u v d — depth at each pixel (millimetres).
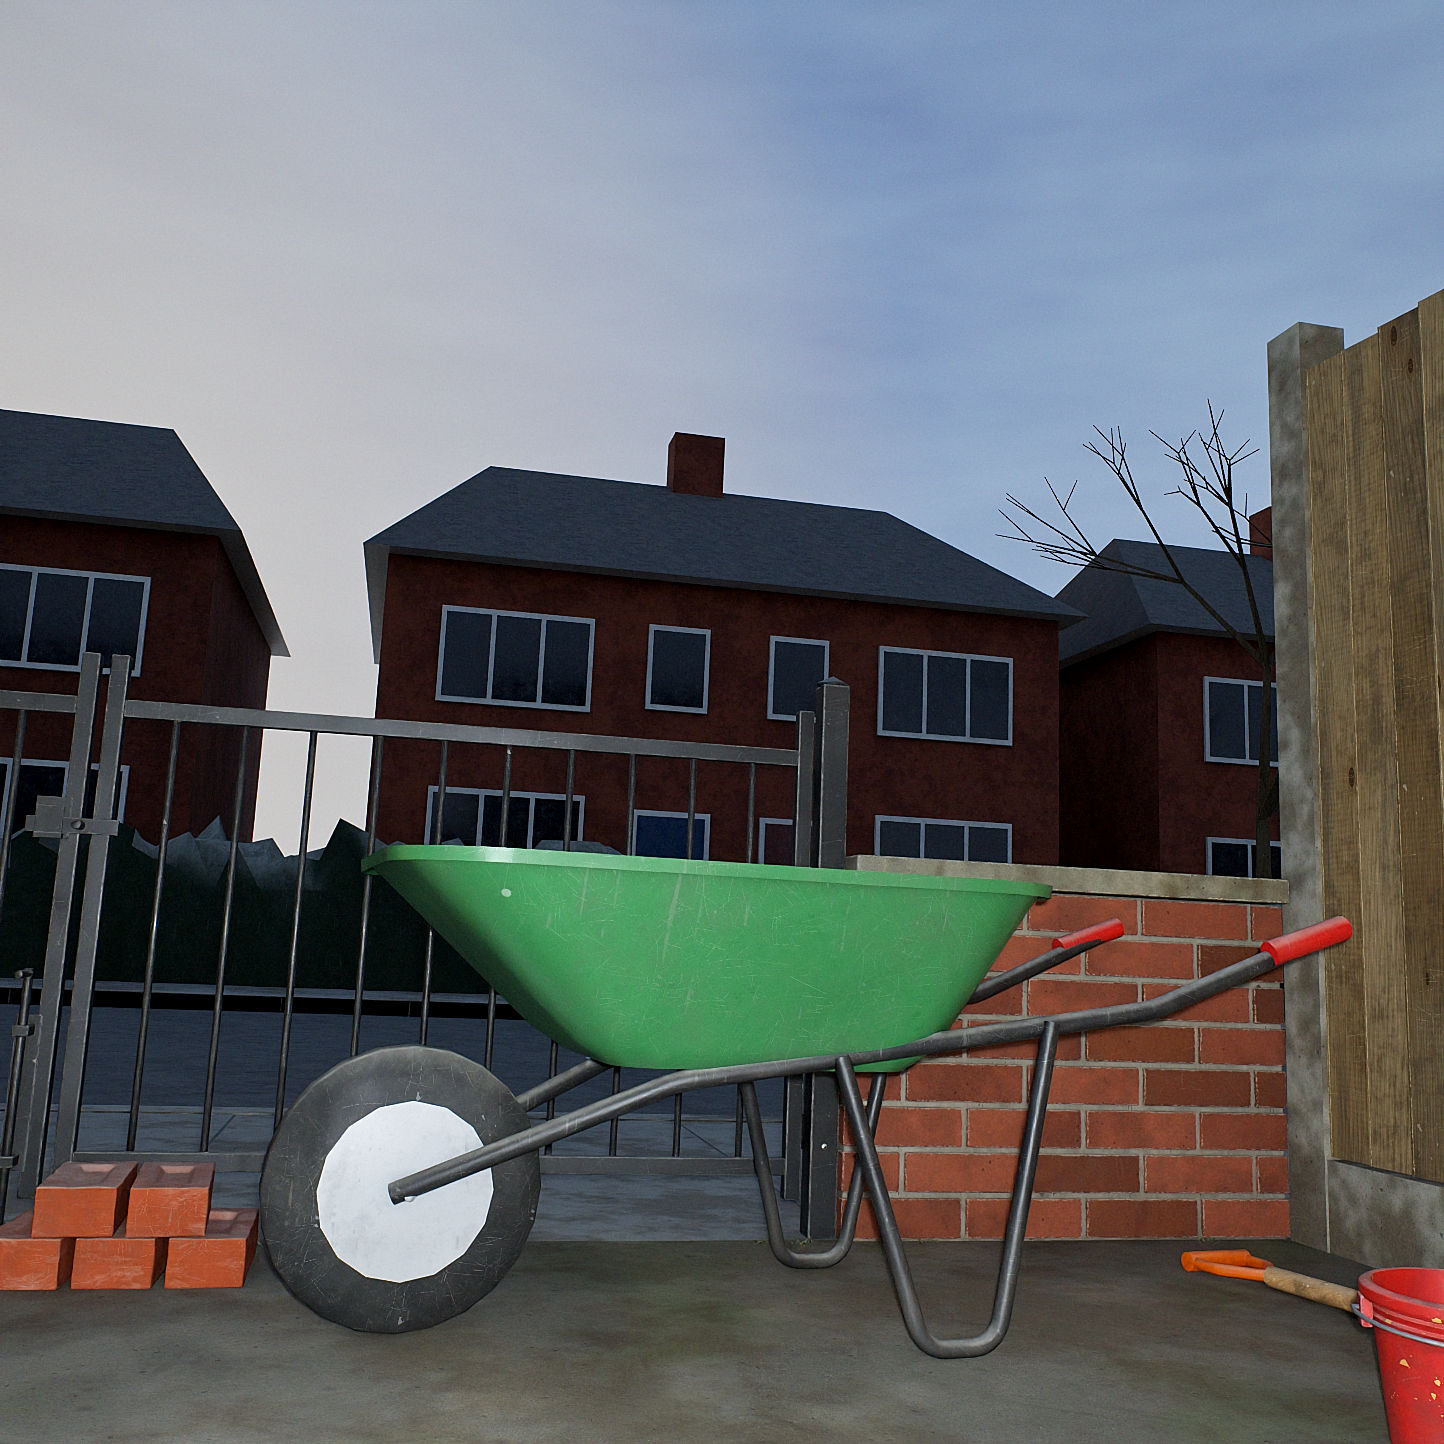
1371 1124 2289
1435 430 2272
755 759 2401
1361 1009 2348
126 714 2179
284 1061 2159
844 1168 2288
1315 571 2549
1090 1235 2366
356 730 2255
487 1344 1615
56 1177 1853
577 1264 2034
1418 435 2320
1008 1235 1686
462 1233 1659
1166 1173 2415
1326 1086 2400
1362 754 2384
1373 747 2363
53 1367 1464
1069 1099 2395
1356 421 2472
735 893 1587
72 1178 1877
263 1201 1609
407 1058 1680
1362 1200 2285
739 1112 2307
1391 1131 2249
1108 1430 1409
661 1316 1769
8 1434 1269
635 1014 1589
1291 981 2503
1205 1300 1978
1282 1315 1910
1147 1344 1735
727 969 1609
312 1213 1609
